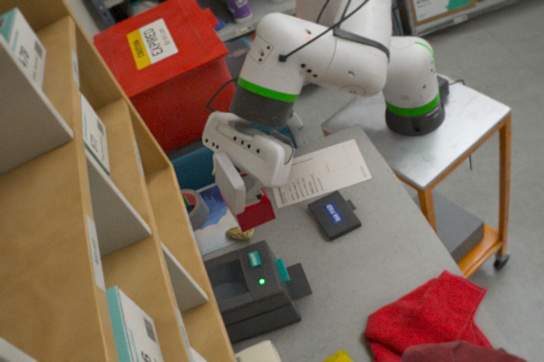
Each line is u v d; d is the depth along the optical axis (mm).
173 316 460
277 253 1229
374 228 1199
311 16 1275
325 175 1332
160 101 1287
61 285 330
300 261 1199
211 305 621
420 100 1334
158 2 2566
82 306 315
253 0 2624
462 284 1035
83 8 2158
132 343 389
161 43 1345
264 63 918
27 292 334
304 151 1401
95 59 636
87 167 446
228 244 1279
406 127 1407
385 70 958
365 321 1067
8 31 460
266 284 1022
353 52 927
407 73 1271
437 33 2968
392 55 1271
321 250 1202
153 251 511
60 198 382
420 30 2771
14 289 339
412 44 1261
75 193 381
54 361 295
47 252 352
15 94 378
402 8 2766
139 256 512
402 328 999
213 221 1335
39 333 311
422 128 1398
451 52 2836
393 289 1094
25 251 358
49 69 512
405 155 1386
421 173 1337
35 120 399
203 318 613
